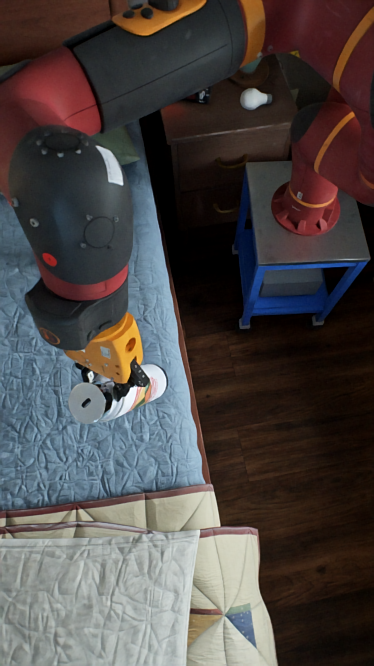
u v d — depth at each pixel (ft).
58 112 1.177
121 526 2.427
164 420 2.824
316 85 5.092
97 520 2.522
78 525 2.439
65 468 2.694
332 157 2.561
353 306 5.390
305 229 3.657
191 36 1.248
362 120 1.552
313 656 3.931
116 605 1.881
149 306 3.161
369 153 1.812
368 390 4.950
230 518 4.398
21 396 2.885
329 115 2.531
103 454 2.726
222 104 3.982
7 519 2.523
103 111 1.251
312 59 1.495
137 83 1.239
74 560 1.985
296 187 3.375
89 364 1.555
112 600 1.889
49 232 0.934
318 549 4.285
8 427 2.797
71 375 2.946
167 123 3.881
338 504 4.455
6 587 1.920
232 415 4.828
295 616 4.056
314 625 4.027
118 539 2.096
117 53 1.180
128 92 1.243
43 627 1.827
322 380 4.997
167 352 3.025
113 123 1.317
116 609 1.874
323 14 1.362
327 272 5.590
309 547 4.292
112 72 1.191
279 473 4.577
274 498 4.476
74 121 1.238
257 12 1.329
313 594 4.129
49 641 1.796
